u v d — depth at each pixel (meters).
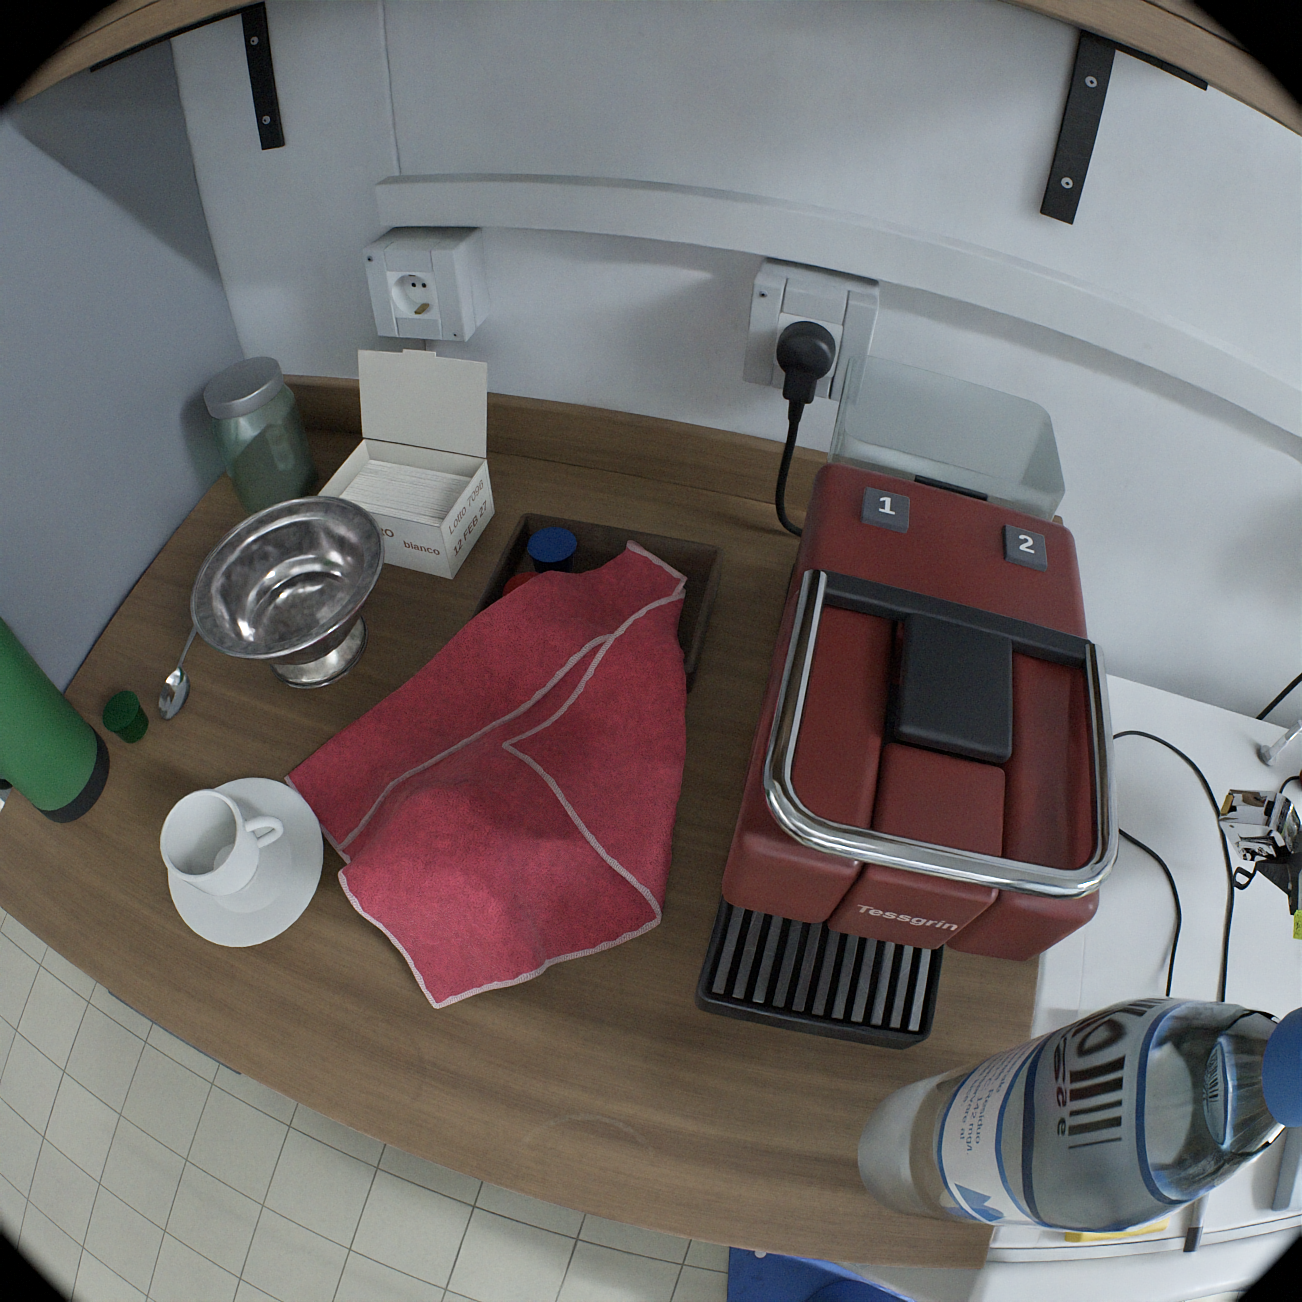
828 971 0.393
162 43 0.369
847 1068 0.395
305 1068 0.381
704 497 0.659
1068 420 0.517
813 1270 0.969
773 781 0.246
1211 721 0.619
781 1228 0.339
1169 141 0.312
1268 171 0.288
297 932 0.432
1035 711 0.283
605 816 0.481
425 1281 0.943
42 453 0.454
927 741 0.267
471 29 0.381
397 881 0.393
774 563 0.617
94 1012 1.151
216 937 0.408
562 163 0.465
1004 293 0.437
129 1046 1.125
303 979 0.414
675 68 0.388
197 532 0.633
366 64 0.409
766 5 0.335
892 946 0.400
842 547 0.330
